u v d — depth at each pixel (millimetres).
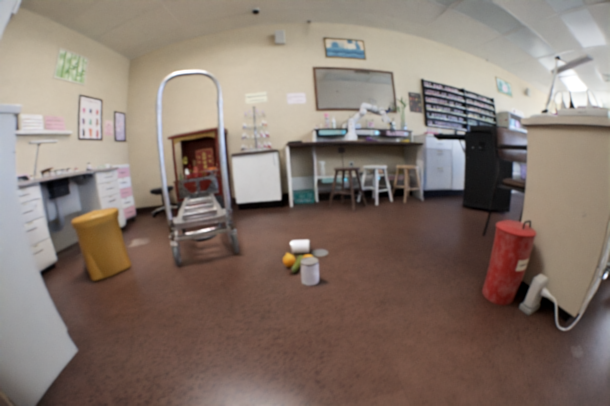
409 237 1401
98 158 2023
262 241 1532
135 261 1220
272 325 703
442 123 2836
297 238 1552
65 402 197
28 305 257
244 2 1757
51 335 315
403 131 2667
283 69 2579
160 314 726
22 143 777
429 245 1236
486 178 1758
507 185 1012
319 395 423
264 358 555
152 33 1848
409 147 2796
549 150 432
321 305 803
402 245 1285
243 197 2521
